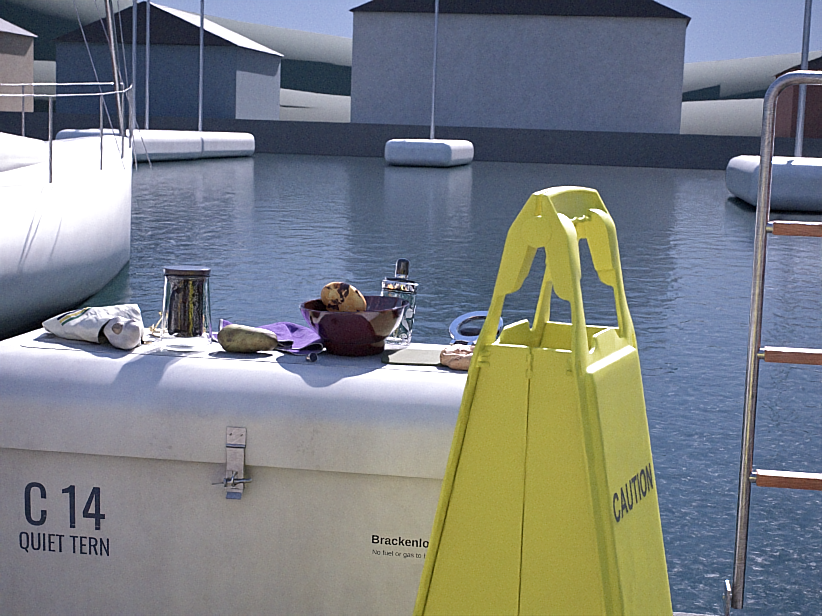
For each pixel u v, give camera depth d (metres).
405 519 2.229
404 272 2.547
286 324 2.602
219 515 2.277
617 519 1.405
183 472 2.275
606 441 1.398
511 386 1.405
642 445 1.527
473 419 1.419
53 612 2.352
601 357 1.441
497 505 1.423
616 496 1.410
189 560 2.298
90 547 2.321
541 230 1.380
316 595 2.273
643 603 1.463
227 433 2.234
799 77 2.671
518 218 1.390
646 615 1.469
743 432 2.773
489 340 1.420
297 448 2.221
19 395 2.293
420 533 2.228
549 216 1.378
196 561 2.296
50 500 2.320
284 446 2.224
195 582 2.303
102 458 2.293
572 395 1.377
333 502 2.243
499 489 1.420
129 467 2.288
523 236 1.388
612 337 1.488
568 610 1.401
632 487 1.471
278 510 2.260
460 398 2.219
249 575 2.286
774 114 2.690
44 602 2.352
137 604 2.325
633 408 1.508
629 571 1.426
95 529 2.315
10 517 2.336
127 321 2.411
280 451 2.226
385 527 2.236
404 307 2.417
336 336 2.397
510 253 1.396
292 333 2.592
